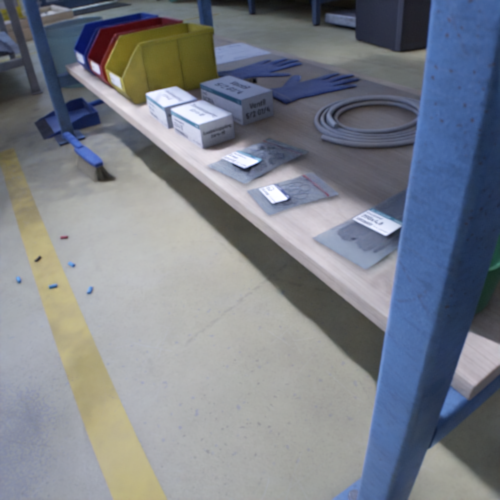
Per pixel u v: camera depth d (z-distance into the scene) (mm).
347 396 625
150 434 598
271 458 559
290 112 891
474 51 167
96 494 531
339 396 626
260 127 837
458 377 364
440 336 252
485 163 187
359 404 613
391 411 323
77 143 1303
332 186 632
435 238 223
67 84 1425
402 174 646
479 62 167
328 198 606
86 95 1953
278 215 580
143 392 655
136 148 1412
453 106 185
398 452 337
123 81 967
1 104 1992
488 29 158
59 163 1364
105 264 921
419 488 511
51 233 1035
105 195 1169
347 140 744
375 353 683
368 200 594
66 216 1094
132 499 525
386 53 2164
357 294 449
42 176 1297
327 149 735
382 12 2165
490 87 168
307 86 1006
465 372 362
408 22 2074
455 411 359
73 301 832
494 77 165
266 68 1159
